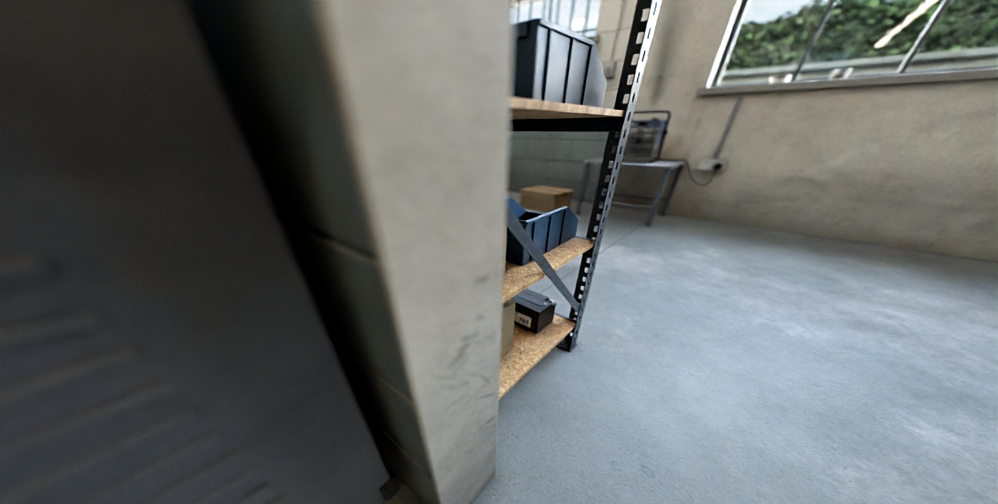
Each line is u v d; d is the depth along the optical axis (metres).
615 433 0.667
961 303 1.163
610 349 0.922
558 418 0.702
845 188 1.743
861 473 0.589
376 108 0.152
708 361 0.874
